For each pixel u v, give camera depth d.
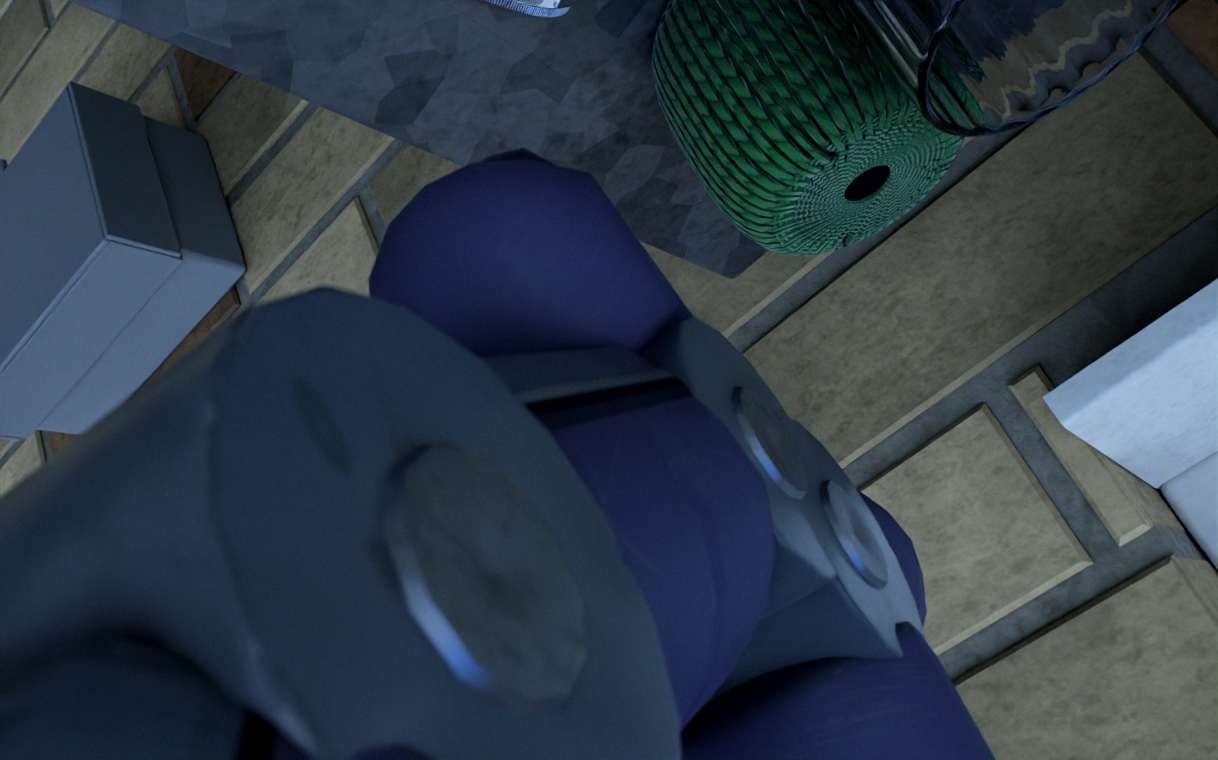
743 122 0.292
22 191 0.674
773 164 0.290
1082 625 0.371
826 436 0.437
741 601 0.057
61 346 0.660
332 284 0.634
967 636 0.394
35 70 0.906
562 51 0.323
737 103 0.294
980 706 0.386
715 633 0.054
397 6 0.287
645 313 0.071
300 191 0.669
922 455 0.413
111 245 0.612
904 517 0.413
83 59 0.861
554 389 0.051
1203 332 0.332
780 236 0.312
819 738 0.068
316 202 0.658
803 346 0.450
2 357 0.653
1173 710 0.351
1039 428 0.391
